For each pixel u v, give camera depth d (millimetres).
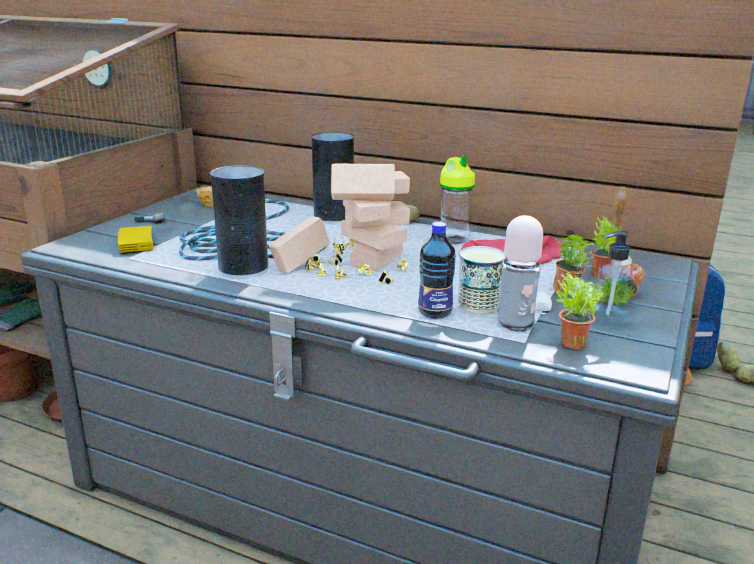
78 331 1570
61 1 2125
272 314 1276
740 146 5617
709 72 1470
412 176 1838
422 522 1337
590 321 1123
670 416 1031
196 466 1558
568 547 1212
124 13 2043
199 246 1555
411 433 1270
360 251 1437
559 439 1145
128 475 1676
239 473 1506
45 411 2051
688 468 1877
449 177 1525
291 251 1405
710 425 2062
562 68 1589
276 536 1527
